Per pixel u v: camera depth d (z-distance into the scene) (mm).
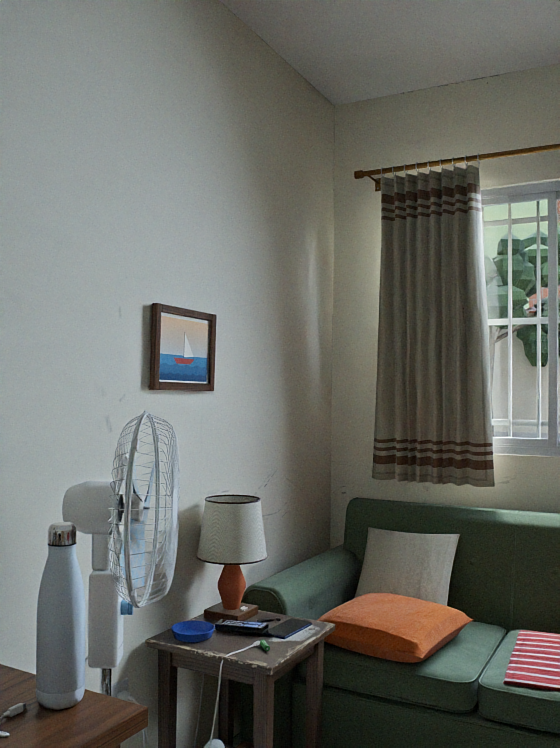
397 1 2233
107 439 1778
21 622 1527
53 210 1617
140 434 1893
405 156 2899
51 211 1611
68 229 1659
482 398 2626
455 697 1920
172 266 2022
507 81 2710
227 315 2283
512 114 2697
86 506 1410
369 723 2041
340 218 3030
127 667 1838
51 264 1612
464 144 2783
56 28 1620
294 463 2705
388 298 2806
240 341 2354
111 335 1792
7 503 1497
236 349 2332
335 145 3053
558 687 1835
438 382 2717
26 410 1546
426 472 2762
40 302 1582
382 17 2332
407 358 2802
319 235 2915
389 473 2832
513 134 2693
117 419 1812
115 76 1803
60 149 1635
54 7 1613
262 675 1718
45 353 1596
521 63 2631
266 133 2517
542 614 2372
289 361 2670
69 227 1662
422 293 2727
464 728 1910
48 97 1600
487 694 1883
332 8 2282
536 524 2448
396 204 2756
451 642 2191
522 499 2632
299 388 2745
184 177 2074
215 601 2213
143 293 1906
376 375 2927
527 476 2627
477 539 2527
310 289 2836
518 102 2687
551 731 1798
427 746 1957
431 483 2800
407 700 1986
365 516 2743
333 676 2094
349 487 2966
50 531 1009
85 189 1709
